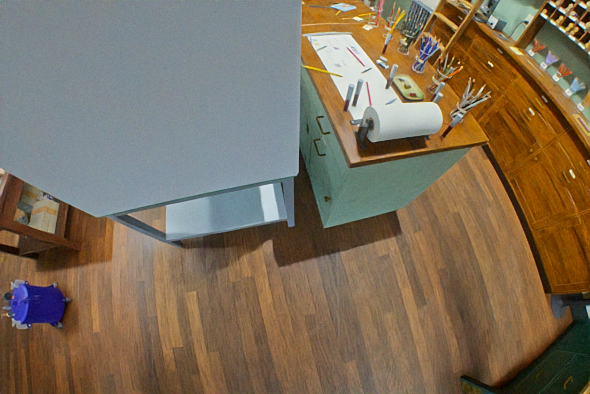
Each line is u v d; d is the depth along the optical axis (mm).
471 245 1387
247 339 1178
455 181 1606
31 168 362
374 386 1045
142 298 1249
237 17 260
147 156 494
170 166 559
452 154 759
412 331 1175
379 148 632
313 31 930
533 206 1273
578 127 776
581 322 914
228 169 646
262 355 1140
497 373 979
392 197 1106
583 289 819
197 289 1293
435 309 1222
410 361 1096
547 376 727
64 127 316
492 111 1497
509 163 1455
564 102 875
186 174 615
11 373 826
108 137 392
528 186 1300
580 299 914
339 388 1051
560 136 930
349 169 699
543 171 1134
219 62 326
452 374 1027
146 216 1489
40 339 1014
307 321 1226
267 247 1410
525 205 1350
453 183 1598
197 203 1281
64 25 167
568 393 519
